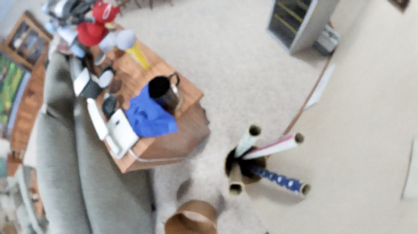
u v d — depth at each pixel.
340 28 1.151
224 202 0.961
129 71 0.520
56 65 0.498
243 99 1.200
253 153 0.662
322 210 0.189
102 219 0.388
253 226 0.866
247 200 0.948
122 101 0.478
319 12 0.710
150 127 0.431
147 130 0.429
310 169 0.372
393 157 0.082
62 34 0.313
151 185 1.042
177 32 1.550
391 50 0.140
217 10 1.649
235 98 1.209
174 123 0.432
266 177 0.501
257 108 1.165
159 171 1.076
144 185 0.862
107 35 0.524
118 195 0.566
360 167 0.167
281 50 1.338
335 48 1.196
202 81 1.288
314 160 0.389
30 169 1.058
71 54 0.724
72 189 0.343
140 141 0.424
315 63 1.261
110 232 0.387
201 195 0.993
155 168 1.086
